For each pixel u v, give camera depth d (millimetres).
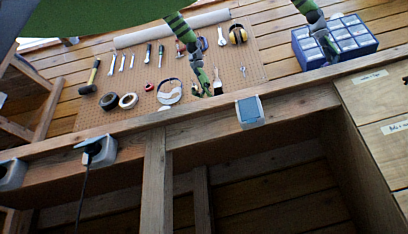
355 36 1451
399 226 584
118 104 1576
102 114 1544
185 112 792
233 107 825
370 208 753
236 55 1688
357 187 827
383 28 1663
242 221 1078
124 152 785
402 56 802
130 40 1901
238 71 1596
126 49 1908
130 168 1031
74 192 1108
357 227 951
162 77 1665
